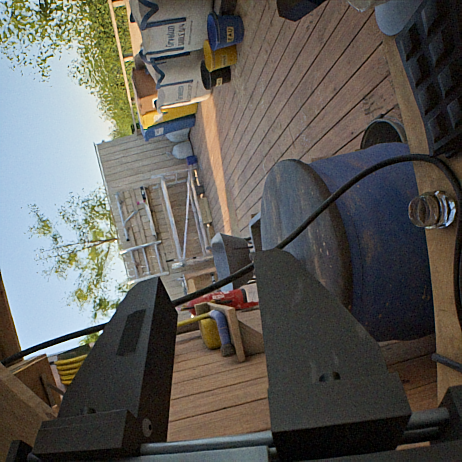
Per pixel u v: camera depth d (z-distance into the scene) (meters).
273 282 0.120
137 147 6.300
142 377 0.115
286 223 0.585
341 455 0.091
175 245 6.523
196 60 3.071
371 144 1.149
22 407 0.270
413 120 0.294
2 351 2.531
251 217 1.597
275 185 0.589
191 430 0.614
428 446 0.071
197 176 6.447
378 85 1.185
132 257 6.724
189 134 5.984
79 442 0.100
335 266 0.466
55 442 0.103
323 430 0.079
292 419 0.081
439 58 0.213
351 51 1.243
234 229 4.719
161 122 4.967
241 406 0.668
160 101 3.914
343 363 0.092
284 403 0.084
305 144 2.036
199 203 6.403
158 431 0.120
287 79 1.912
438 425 0.079
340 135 1.622
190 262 6.850
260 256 0.131
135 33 3.280
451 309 0.337
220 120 3.746
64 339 0.368
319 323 0.103
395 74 0.289
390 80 1.107
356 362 0.091
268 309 0.113
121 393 0.114
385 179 0.452
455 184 0.265
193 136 5.667
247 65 2.417
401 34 0.239
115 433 0.097
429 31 0.214
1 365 0.278
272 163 2.689
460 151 0.253
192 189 5.941
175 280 7.025
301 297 0.111
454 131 0.230
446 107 0.227
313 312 0.106
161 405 0.127
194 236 6.817
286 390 0.086
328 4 1.244
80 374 0.127
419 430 0.087
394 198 0.443
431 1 0.204
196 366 1.100
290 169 0.511
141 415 0.109
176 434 0.613
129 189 6.512
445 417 0.078
